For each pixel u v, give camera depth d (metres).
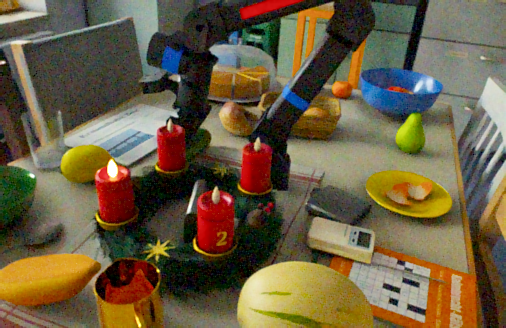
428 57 2.441
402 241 0.717
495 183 0.882
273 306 0.443
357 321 0.449
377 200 0.792
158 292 0.474
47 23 2.705
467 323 0.562
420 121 0.971
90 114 1.207
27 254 0.637
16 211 0.654
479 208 0.920
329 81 2.705
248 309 0.458
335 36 0.693
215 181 0.757
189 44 0.705
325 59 0.689
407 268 0.649
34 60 1.023
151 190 0.715
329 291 0.452
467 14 2.278
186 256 0.569
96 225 0.702
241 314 0.469
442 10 2.310
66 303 0.559
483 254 0.752
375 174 0.877
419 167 0.951
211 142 0.999
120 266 0.509
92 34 1.180
